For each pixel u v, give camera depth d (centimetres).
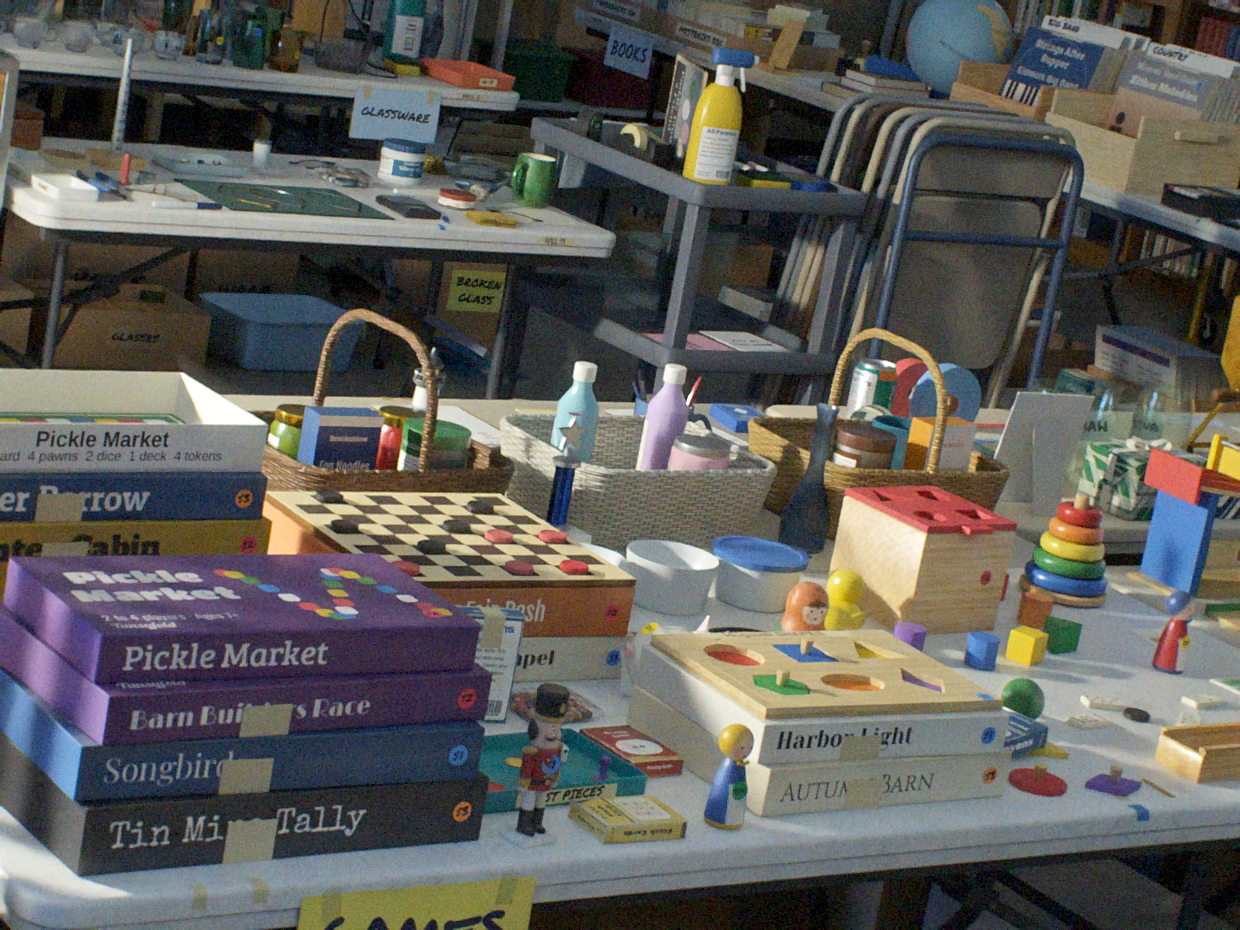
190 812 262.9
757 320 647.8
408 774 275.1
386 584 284.5
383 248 577.7
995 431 490.3
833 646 324.6
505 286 610.1
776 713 301.5
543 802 283.9
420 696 275.1
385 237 571.8
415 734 274.2
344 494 344.2
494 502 352.1
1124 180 794.8
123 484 301.8
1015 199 653.3
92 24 756.2
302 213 563.7
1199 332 996.9
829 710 305.0
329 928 268.5
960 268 645.6
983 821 311.5
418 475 362.5
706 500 389.1
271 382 749.2
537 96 1152.0
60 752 259.9
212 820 264.5
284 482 359.3
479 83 768.2
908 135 628.4
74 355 728.6
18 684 268.0
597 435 406.3
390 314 779.5
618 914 420.3
